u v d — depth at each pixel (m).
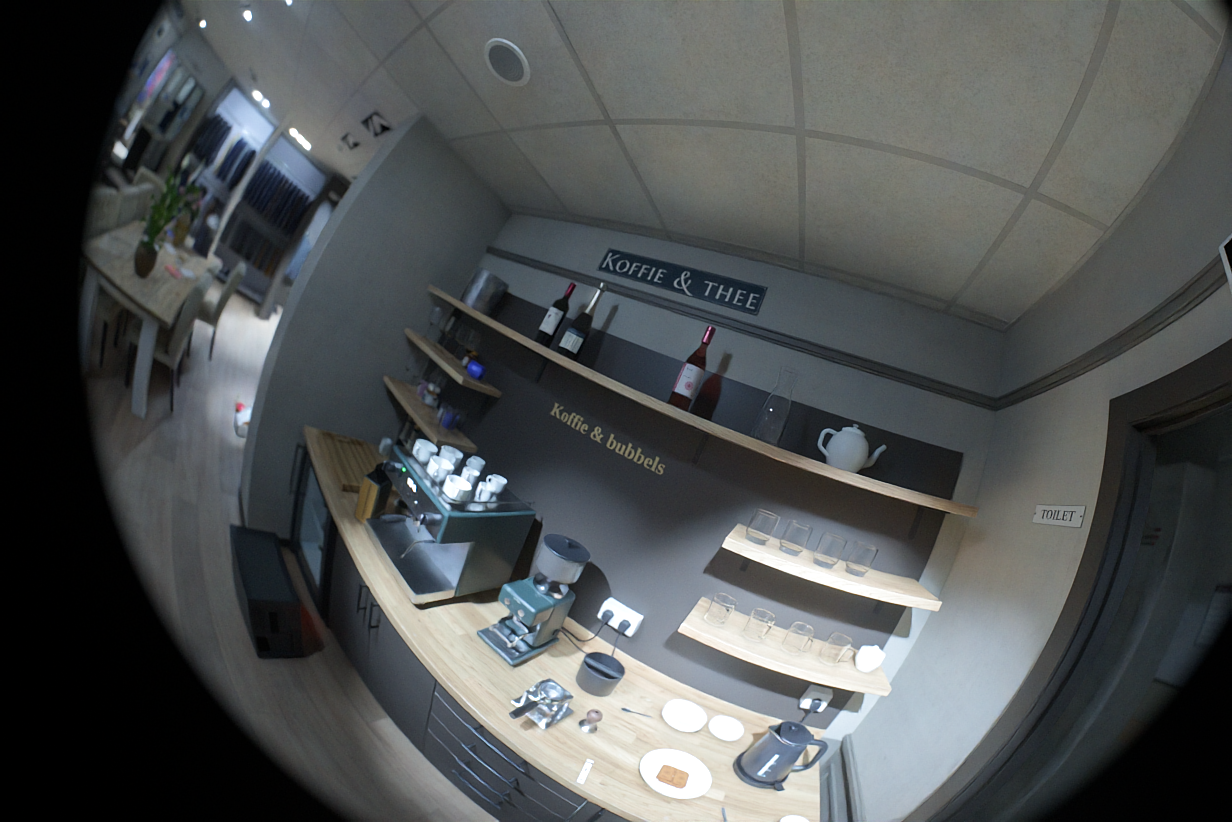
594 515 1.143
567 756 0.340
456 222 1.702
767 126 0.796
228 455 0.736
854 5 0.426
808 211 1.029
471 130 1.293
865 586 0.655
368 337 1.343
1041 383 0.678
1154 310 0.267
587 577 1.039
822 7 0.458
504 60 0.830
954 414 0.986
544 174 1.458
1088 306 0.527
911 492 0.729
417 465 0.884
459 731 0.341
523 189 1.685
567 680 0.659
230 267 2.170
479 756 0.293
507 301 1.703
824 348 1.204
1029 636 0.278
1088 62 0.226
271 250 2.936
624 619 0.904
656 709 0.649
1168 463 0.572
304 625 0.435
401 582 0.637
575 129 1.085
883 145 0.686
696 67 0.706
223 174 1.505
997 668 0.291
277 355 0.846
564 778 0.259
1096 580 0.204
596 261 1.664
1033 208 0.569
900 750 0.302
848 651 0.704
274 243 2.967
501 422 1.407
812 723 0.599
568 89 0.906
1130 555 0.178
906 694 0.498
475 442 1.397
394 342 1.501
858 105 0.626
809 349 1.216
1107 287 0.451
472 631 0.673
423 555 0.820
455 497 0.806
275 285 2.634
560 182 1.476
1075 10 0.172
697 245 1.523
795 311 1.306
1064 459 0.480
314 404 1.056
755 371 1.250
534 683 0.582
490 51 0.799
